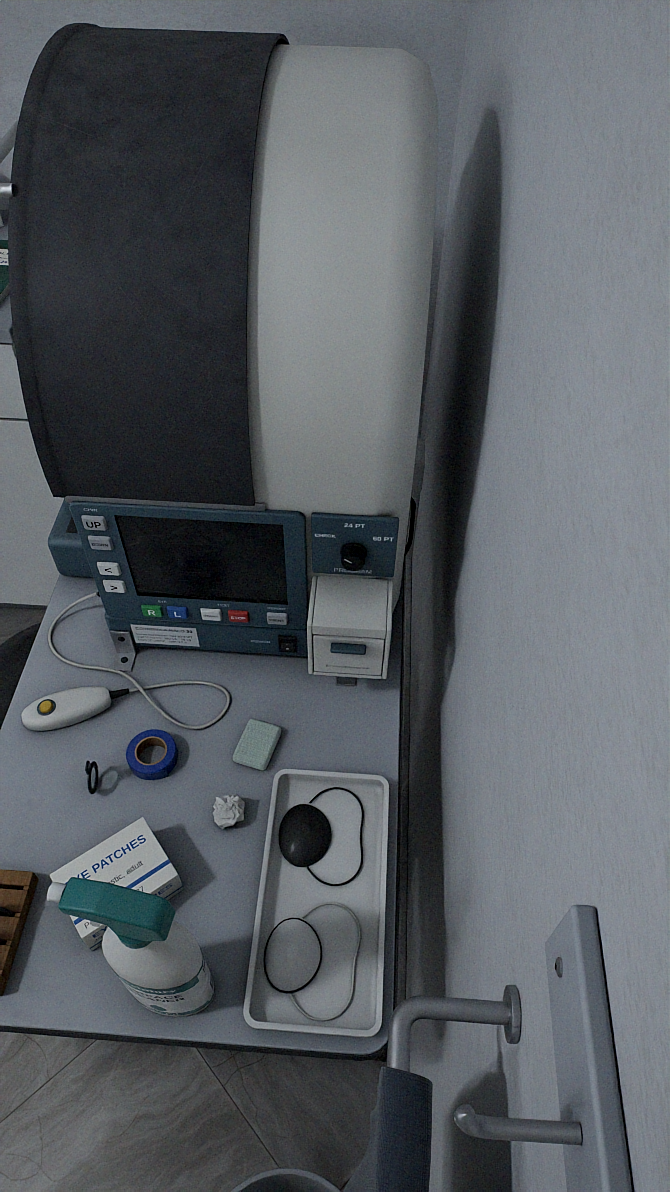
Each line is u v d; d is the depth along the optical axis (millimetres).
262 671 1060
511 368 684
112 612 1002
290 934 834
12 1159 1327
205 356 733
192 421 766
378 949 822
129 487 829
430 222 737
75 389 755
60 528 1109
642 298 349
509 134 780
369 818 929
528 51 696
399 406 761
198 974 720
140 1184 1308
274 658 1074
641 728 318
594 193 442
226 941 844
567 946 361
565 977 362
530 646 538
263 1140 1347
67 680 1048
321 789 951
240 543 890
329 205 709
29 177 711
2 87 1463
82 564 1124
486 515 780
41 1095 1385
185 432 773
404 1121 465
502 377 731
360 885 879
